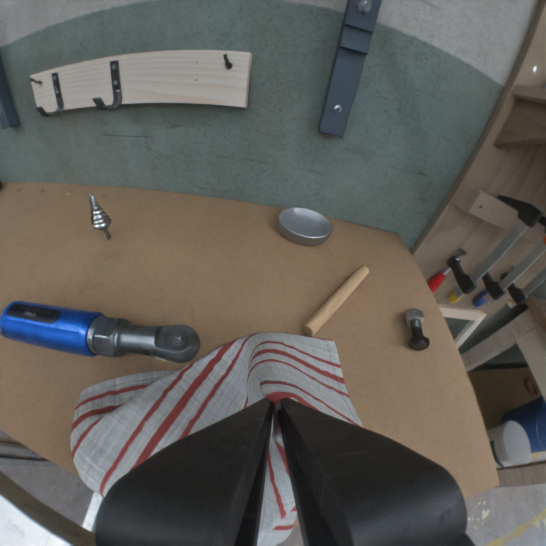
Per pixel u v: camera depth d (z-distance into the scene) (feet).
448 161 1.001
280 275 0.922
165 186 1.317
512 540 1.177
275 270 0.940
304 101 0.913
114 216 1.055
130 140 1.087
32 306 0.457
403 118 0.896
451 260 1.386
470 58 0.603
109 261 0.818
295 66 0.798
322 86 0.852
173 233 1.018
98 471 0.319
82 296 0.671
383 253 1.184
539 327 1.477
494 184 0.975
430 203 1.211
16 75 0.669
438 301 1.817
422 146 0.977
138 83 0.805
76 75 0.728
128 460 0.353
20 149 1.055
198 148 1.127
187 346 0.536
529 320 1.579
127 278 0.773
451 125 0.860
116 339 0.491
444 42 0.591
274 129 1.030
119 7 0.554
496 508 1.649
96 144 1.093
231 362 0.591
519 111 0.620
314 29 0.668
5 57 0.560
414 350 0.736
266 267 0.944
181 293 0.771
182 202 1.250
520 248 1.251
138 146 1.117
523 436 1.585
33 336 0.427
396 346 0.741
